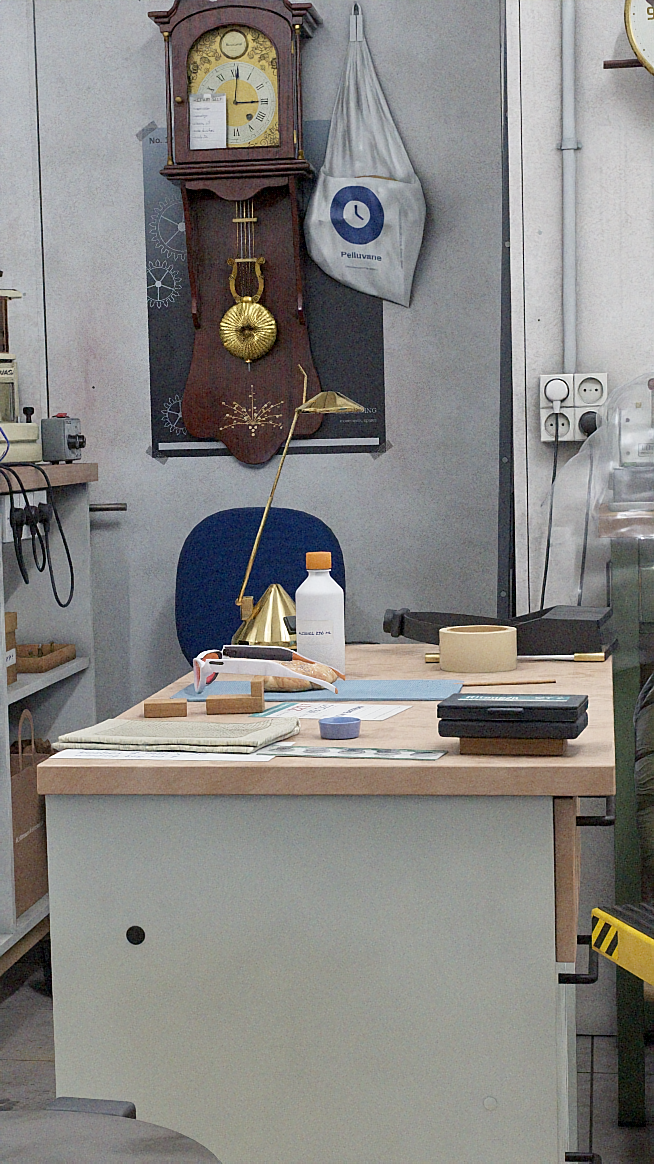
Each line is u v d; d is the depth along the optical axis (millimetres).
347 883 1769
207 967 1794
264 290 4192
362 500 4220
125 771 1777
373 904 1767
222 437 4231
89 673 4058
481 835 1748
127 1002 1808
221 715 2070
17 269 4285
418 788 1740
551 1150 1763
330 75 4154
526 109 3279
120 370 4271
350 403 2639
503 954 1754
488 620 2654
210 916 1790
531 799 1739
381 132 4115
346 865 1768
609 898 3369
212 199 4192
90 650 4054
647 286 3275
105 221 4249
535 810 1739
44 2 4228
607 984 3382
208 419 4232
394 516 4213
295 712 2071
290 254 4178
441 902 1758
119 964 1806
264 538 3971
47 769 1788
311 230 4122
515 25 3270
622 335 3288
